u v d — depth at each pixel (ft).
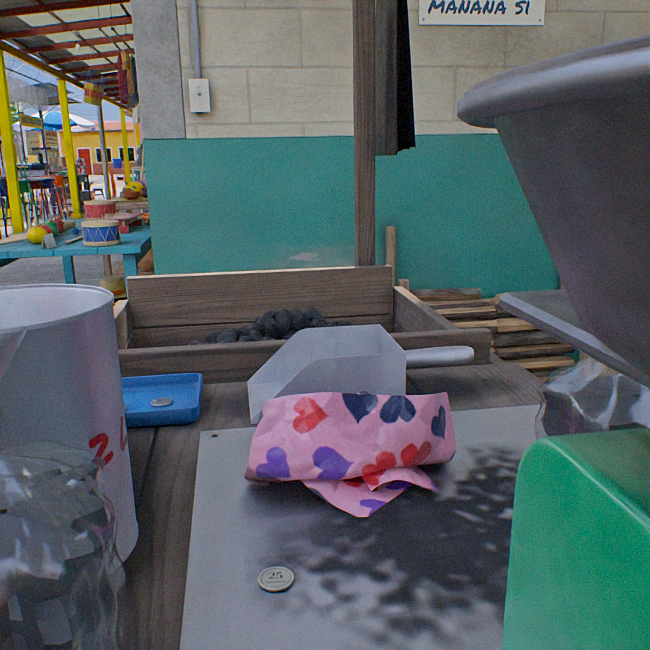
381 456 1.730
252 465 1.716
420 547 1.525
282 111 8.011
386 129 4.344
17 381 1.240
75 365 1.316
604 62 0.283
